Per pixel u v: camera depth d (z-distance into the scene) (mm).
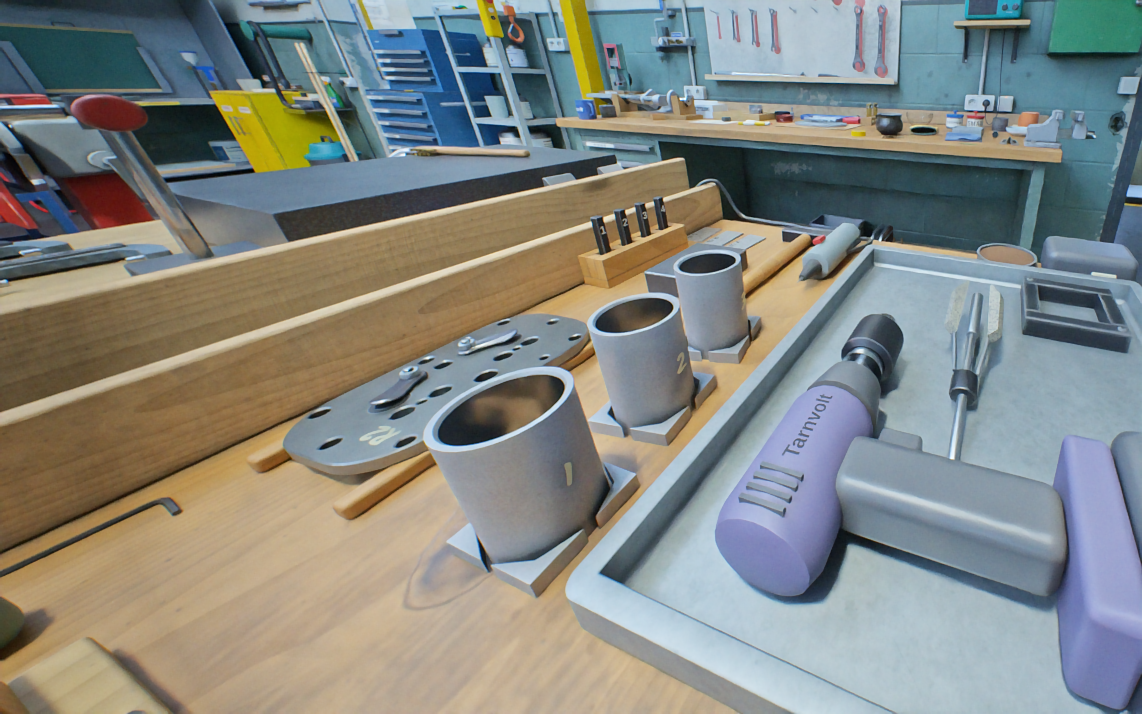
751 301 478
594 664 181
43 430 221
